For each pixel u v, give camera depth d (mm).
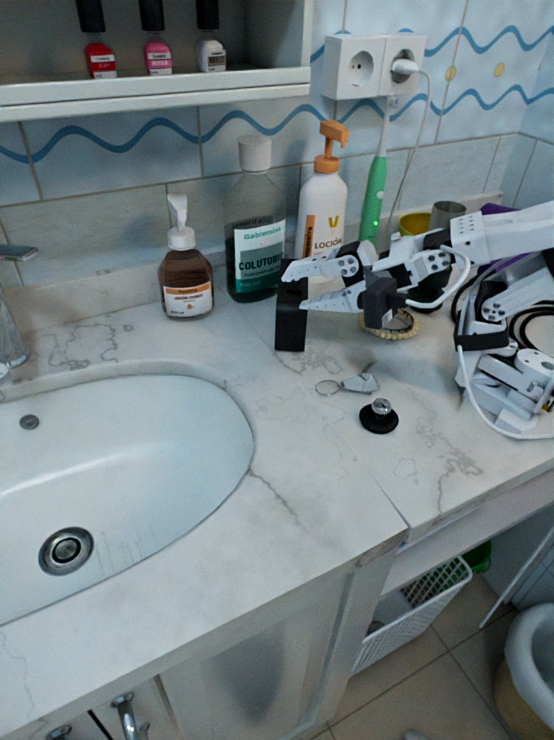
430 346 634
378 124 711
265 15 502
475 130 803
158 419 660
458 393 567
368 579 537
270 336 642
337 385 560
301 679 663
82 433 641
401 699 1047
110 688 341
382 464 484
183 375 619
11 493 618
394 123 723
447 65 706
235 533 422
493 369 523
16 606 521
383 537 423
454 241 437
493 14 691
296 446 499
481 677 1083
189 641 355
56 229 591
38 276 615
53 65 488
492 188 906
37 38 469
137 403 643
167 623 364
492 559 1202
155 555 406
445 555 751
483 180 882
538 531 1041
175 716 537
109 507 616
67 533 587
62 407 610
